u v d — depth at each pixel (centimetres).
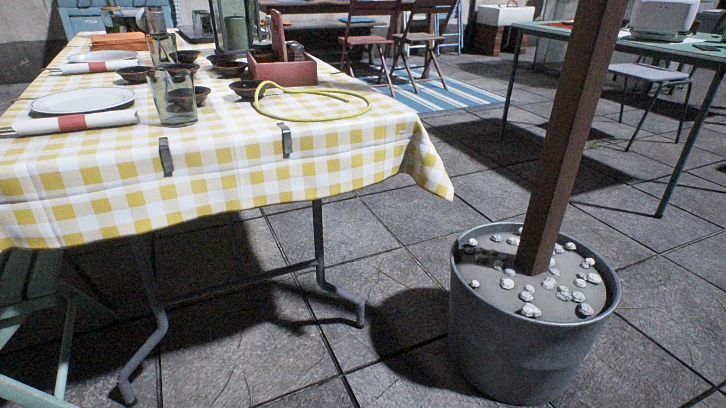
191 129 74.8
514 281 103.4
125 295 143.7
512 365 100.9
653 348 127.2
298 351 124.0
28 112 81.7
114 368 117.8
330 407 108.4
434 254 167.2
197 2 421.5
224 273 154.8
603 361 122.6
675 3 176.6
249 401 109.6
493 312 95.7
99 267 156.7
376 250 168.9
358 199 205.9
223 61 115.5
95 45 134.2
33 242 65.6
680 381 117.1
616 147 272.6
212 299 143.2
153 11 157.4
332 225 184.8
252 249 168.2
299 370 118.2
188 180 71.0
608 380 117.0
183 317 135.2
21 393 85.5
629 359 123.4
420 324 134.2
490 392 110.3
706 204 207.3
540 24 240.1
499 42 544.6
